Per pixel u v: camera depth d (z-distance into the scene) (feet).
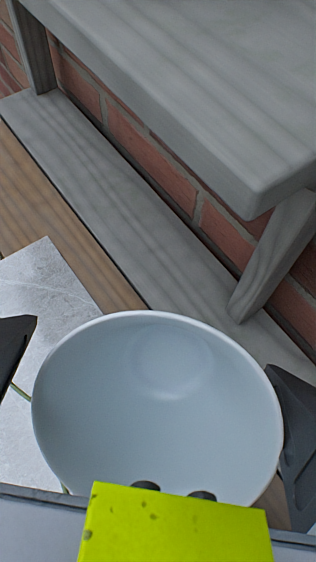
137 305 1.445
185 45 0.438
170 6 0.478
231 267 1.611
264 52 0.436
